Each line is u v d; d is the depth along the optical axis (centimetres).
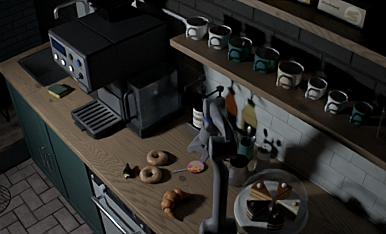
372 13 113.8
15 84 222.5
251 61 148.2
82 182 211.4
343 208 155.5
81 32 175.2
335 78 136.9
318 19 109.4
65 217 264.4
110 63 170.0
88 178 196.3
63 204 273.5
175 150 182.1
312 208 156.2
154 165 174.0
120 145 184.7
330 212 154.3
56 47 177.7
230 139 114.5
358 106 121.8
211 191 164.1
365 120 118.2
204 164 175.5
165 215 155.1
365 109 121.6
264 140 179.3
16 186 284.1
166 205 153.5
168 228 150.5
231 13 160.8
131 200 160.7
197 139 152.5
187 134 190.0
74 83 222.0
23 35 328.6
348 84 133.7
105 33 173.8
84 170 194.7
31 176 292.0
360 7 102.4
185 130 192.1
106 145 184.7
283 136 168.8
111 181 168.3
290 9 113.9
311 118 123.7
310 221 151.5
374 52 96.7
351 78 131.7
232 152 114.2
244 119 183.3
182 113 199.3
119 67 174.6
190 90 205.1
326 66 137.6
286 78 131.0
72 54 167.3
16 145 290.0
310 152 160.8
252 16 153.1
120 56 171.9
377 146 113.7
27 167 298.9
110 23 180.9
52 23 308.0
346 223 149.9
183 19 183.2
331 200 158.9
